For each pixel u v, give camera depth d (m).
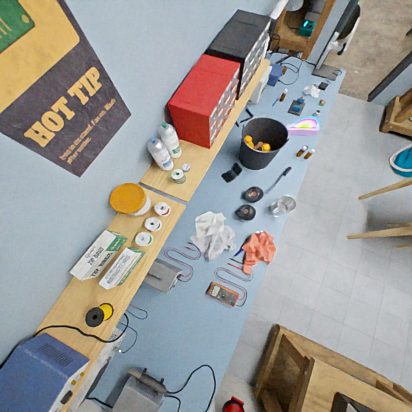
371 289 1.788
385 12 3.107
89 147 0.468
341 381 0.945
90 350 0.574
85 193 0.526
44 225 0.454
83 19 0.337
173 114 0.665
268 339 1.678
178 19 0.549
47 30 0.298
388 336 1.665
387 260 1.868
